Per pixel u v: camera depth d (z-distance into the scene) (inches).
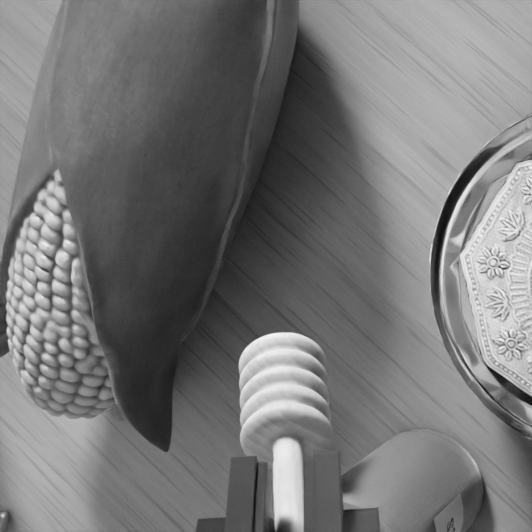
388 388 14.33
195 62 12.31
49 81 12.52
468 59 13.44
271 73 12.82
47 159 12.77
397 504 12.30
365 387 14.43
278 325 14.71
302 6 14.03
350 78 13.95
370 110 13.92
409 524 12.21
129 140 12.40
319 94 14.11
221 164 12.88
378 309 14.23
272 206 14.52
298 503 11.36
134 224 12.72
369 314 14.28
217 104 12.54
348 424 14.57
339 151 14.13
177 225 12.92
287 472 11.59
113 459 15.82
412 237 13.96
